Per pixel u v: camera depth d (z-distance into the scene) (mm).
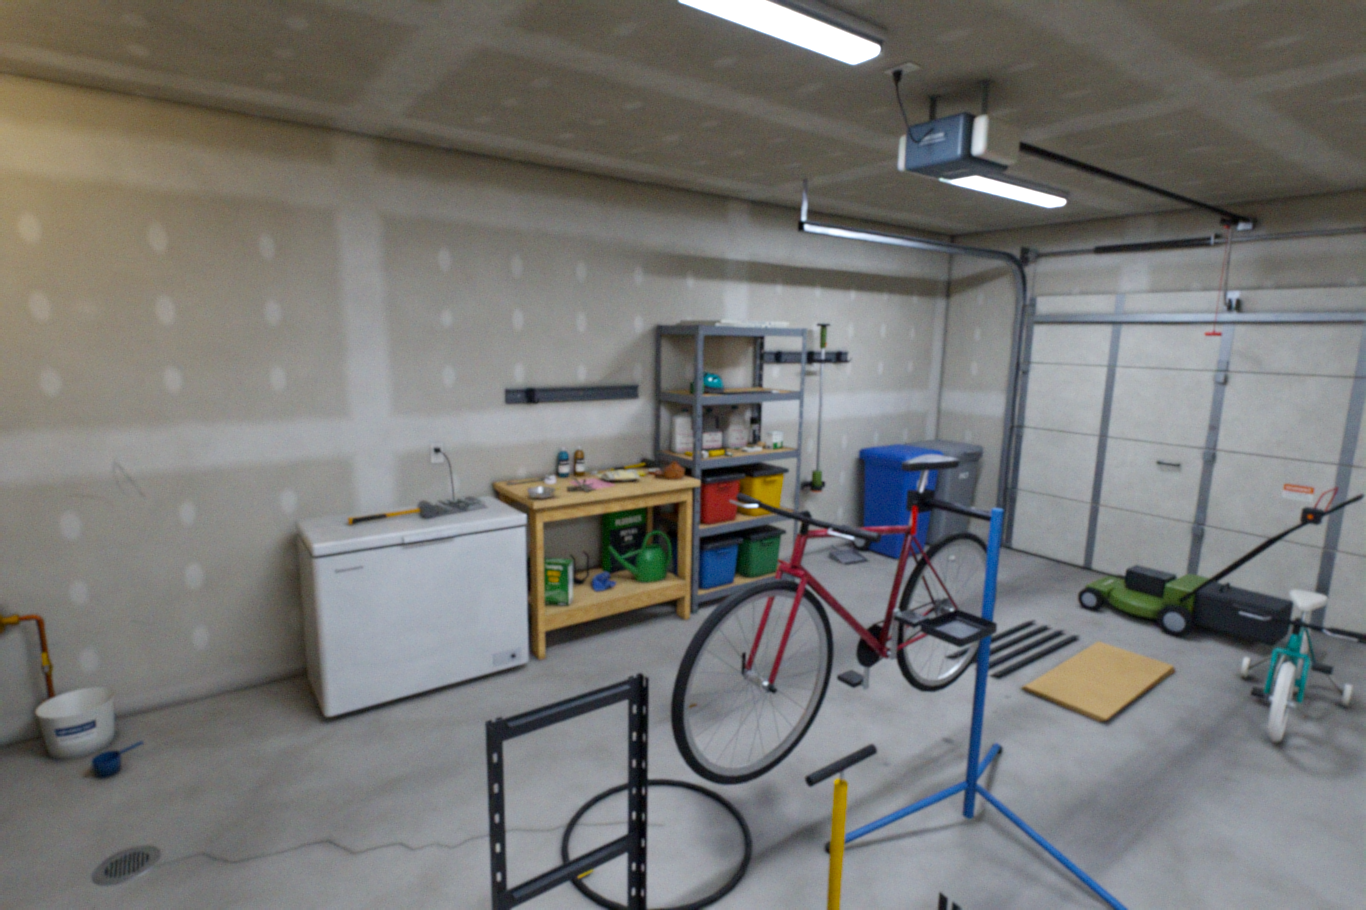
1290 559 4527
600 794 2703
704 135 3322
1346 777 2941
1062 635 4306
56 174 2808
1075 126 3066
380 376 3641
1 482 2849
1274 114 2854
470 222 3794
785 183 4330
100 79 2726
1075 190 4359
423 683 3399
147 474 3127
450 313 3803
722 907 2208
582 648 3995
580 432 4383
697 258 4709
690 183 4386
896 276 5945
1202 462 4869
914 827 2587
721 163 3858
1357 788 2869
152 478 3140
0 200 2726
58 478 2951
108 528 3074
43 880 2259
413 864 2359
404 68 2545
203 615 3335
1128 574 4655
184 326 3126
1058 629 4395
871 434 6064
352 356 3548
